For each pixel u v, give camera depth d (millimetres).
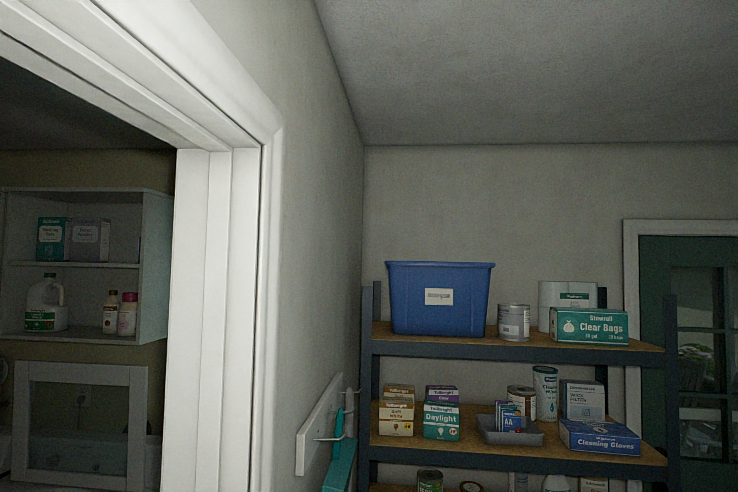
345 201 1275
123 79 323
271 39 566
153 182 1903
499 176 1726
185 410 517
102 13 254
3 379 1923
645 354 1189
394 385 1530
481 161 1738
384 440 1295
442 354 1254
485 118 1433
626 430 1269
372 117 1448
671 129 1503
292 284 692
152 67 314
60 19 254
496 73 1102
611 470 1181
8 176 1991
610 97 1238
